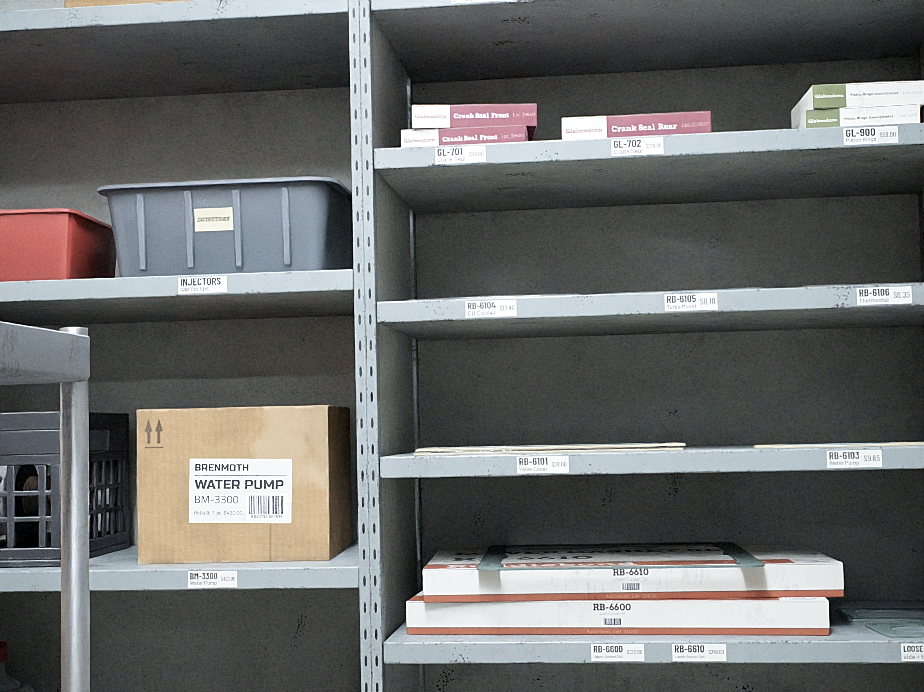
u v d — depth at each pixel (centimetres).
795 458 190.2
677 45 222.9
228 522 207.2
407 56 225.6
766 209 235.9
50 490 207.5
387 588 205.2
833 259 234.2
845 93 195.7
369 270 198.1
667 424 235.9
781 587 197.0
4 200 252.0
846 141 191.7
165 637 244.1
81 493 121.3
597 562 204.2
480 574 199.8
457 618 200.9
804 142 192.4
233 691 242.2
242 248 207.9
